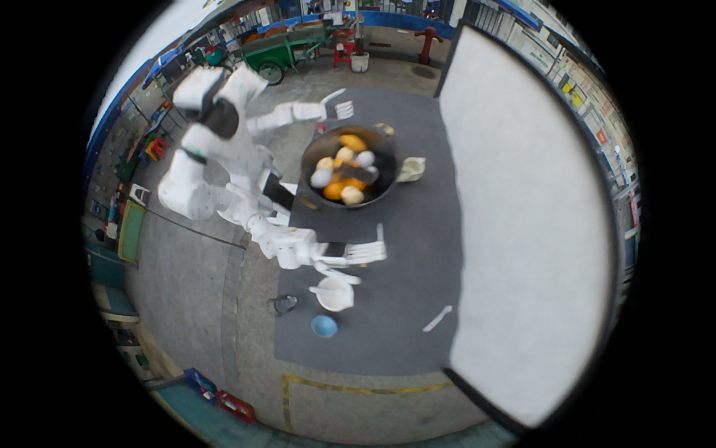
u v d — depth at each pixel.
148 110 1.997
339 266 0.413
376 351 0.554
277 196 0.802
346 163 0.612
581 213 0.146
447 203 0.768
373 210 0.756
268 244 0.446
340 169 0.591
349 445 0.608
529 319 0.236
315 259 0.411
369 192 0.686
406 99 1.029
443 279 0.653
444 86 0.908
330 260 0.407
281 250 0.415
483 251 0.546
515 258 0.369
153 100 2.031
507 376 0.194
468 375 0.356
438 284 0.647
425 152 0.866
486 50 0.379
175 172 0.248
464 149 0.737
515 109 0.344
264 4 0.871
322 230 0.726
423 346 0.554
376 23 3.416
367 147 0.685
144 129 1.660
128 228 1.076
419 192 0.786
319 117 0.687
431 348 0.548
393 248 0.701
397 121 0.944
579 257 0.137
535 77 0.188
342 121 0.940
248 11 0.891
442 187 0.796
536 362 0.135
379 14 3.033
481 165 0.588
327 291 0.569
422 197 0.778
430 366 0.514
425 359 0.530
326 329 0.575
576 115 0.104
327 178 0.572
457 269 0.665
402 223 0.737
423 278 0.657
